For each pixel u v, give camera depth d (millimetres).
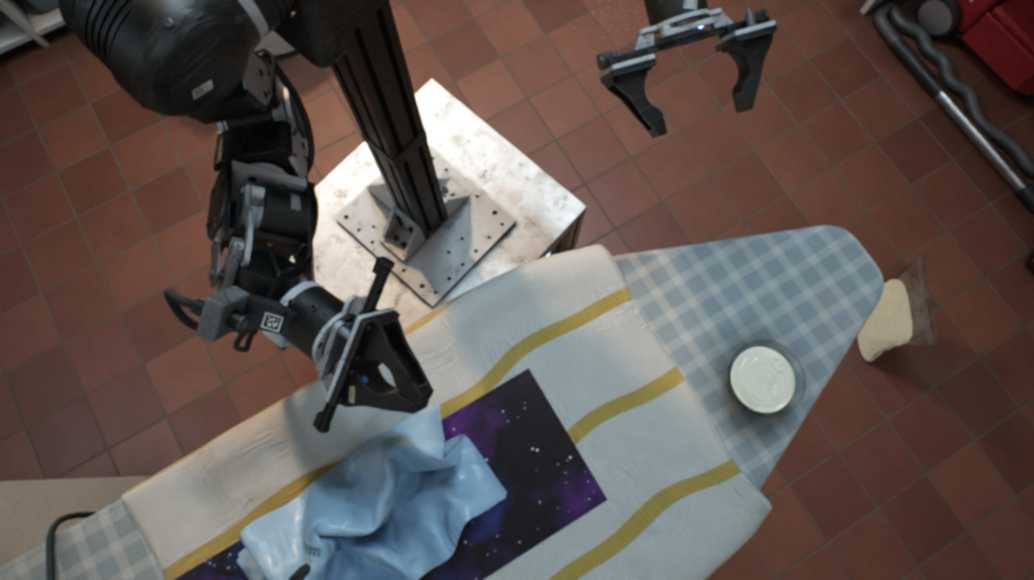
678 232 1692
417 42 1834
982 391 1590
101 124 1759
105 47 453
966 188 1731
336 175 1213
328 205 1197
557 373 712
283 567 597
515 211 1197
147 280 1645
